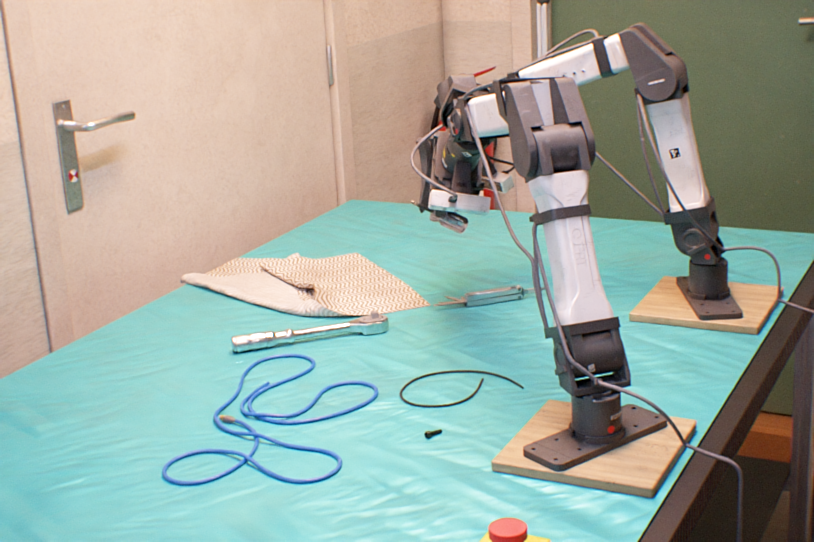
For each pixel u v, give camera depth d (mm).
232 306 2279
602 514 1495
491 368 1939
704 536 2396
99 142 2338
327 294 2266
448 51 3445
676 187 2077
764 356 1936
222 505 1566
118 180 2393
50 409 1878
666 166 2073
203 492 1601
